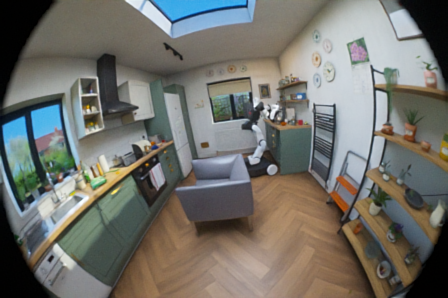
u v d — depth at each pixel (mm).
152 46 1387
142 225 1273
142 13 623
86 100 898
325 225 1061
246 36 1661
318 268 648
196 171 1697
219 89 3230
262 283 694
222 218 1198
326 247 811
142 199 1407
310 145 2057
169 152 2293
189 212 1167
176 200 2035
